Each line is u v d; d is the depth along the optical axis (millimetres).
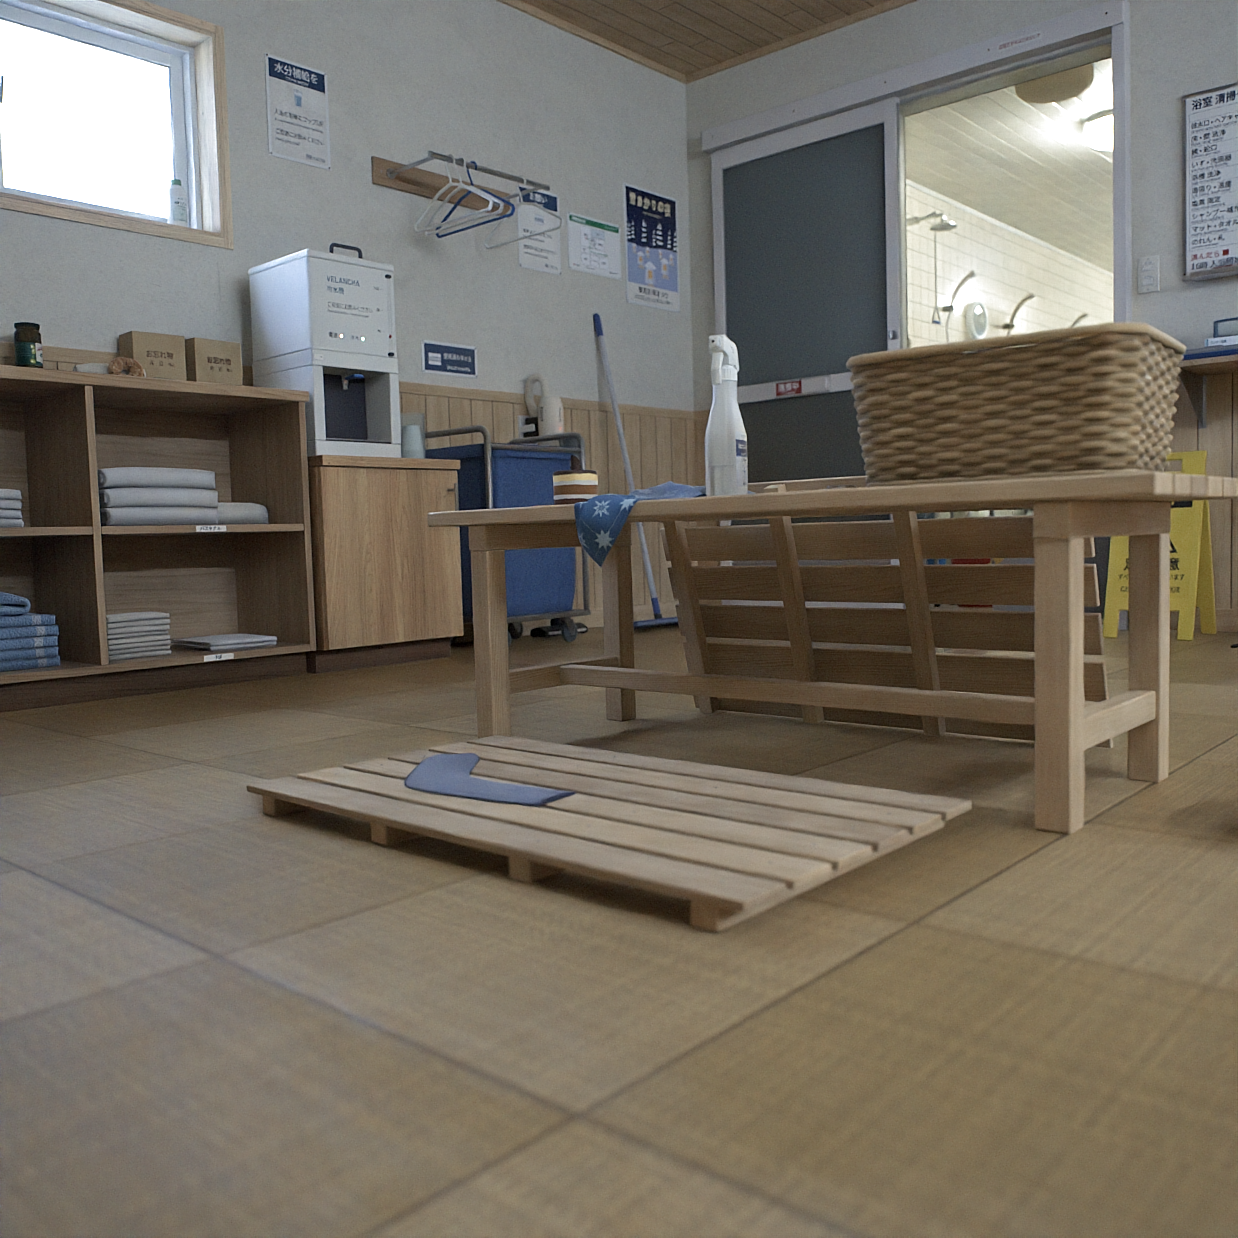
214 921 1110
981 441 1434
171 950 1033
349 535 3243
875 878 1189
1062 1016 839
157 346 3139
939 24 4223
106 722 2433
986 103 5390
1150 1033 805
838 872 1198
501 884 1207
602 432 4676
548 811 1370
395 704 2586
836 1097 729
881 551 1968
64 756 2038
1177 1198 606
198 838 1432
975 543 1850
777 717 2248
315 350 3185
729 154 4842
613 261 4692
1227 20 3585
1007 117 5582
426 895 1176
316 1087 763
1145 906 1074
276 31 3513
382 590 3333
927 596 1936
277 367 3297
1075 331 1336
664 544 2284
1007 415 1406
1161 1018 829
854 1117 704
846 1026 834
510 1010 881
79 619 2834
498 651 2002
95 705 2711
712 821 1299
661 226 4916
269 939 1057
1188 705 2243
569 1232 594
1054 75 4853
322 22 3634
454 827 1306
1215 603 3740
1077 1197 610
